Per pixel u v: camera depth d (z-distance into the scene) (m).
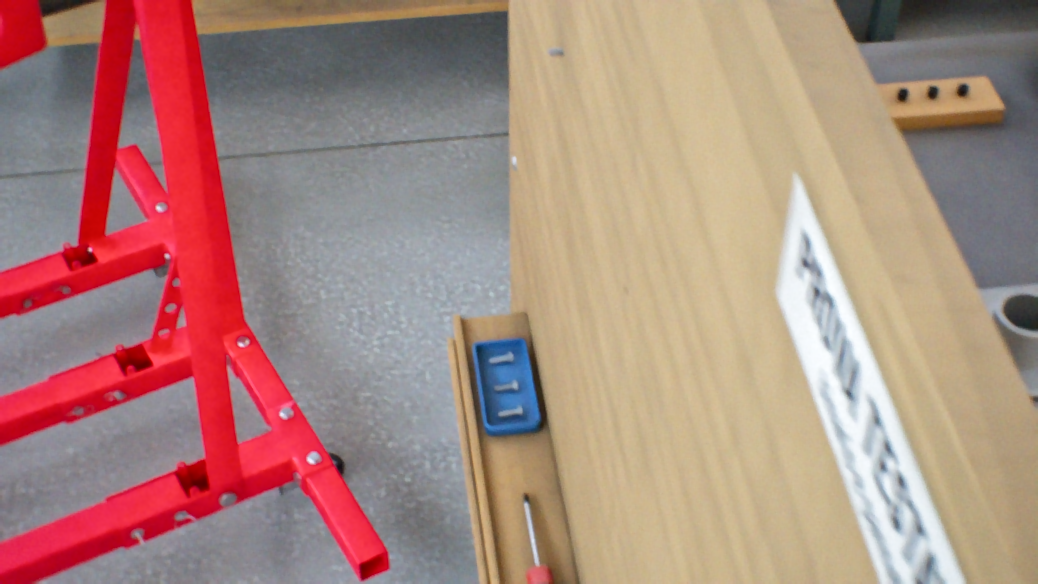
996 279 1.559
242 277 2.795
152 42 2.027
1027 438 0.489
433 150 3.059
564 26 1.283
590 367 1.313
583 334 1.338
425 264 2.821
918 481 0.526
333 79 3.229
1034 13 3.416
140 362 2.517
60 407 2.407
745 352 0.759
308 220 2.908
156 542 2.366
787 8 0.664
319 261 2.826
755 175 0.709
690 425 0.910
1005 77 1.808
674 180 0.893
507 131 3.103
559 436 1.589
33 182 2.988
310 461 2.308
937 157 1.700
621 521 1.216
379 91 3.199
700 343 0.862
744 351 0.761
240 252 2.843
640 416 1.083
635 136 1.004
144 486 2.279
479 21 3.384
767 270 0.703
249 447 2.333
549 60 1.399
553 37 1.358
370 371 2.628
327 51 3.302
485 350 1.758
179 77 2.059
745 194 0.731
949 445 0.495
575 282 1.359
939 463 0.506
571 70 1.266
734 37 0.724
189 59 2.146
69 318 2.718
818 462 0.648
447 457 2.491
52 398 2.405
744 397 0.769
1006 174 1.679
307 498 2.430
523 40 1.590
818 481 0.650
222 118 3.134
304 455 2.322
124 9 2.188
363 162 3.032
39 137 3.089
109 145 2.460
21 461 2.481
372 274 2.801
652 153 0.952
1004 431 0.491
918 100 1.742
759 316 0.725
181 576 2.321
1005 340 1.438
